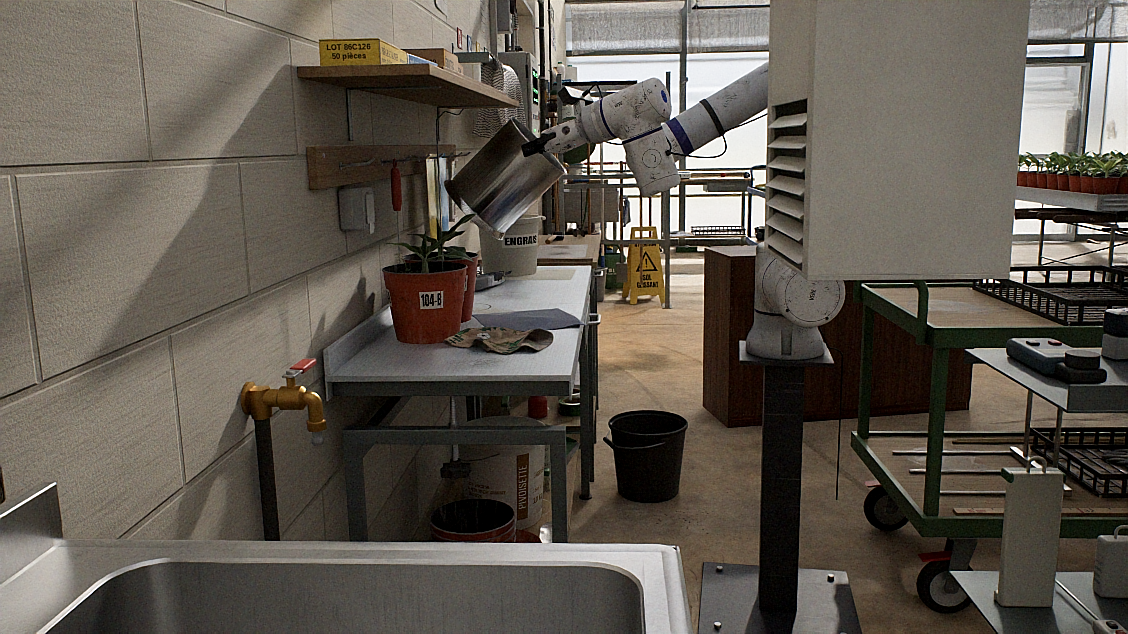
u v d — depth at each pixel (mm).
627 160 2139
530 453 2372
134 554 840
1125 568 1292
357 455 1744
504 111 3237
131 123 1037
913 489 2486
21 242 843
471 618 820
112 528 992
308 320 1630
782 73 1121
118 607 808
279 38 1499
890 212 966
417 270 2045
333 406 1771
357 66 1569
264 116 1432
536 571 810
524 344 1847
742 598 2473
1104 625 1200
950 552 2383
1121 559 1290
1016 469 1264
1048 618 1254
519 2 5663
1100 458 2686
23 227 846
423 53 2153
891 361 4060
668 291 6840
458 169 3211
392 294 1927
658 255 7107
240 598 831
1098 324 2201
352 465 1749
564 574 809
